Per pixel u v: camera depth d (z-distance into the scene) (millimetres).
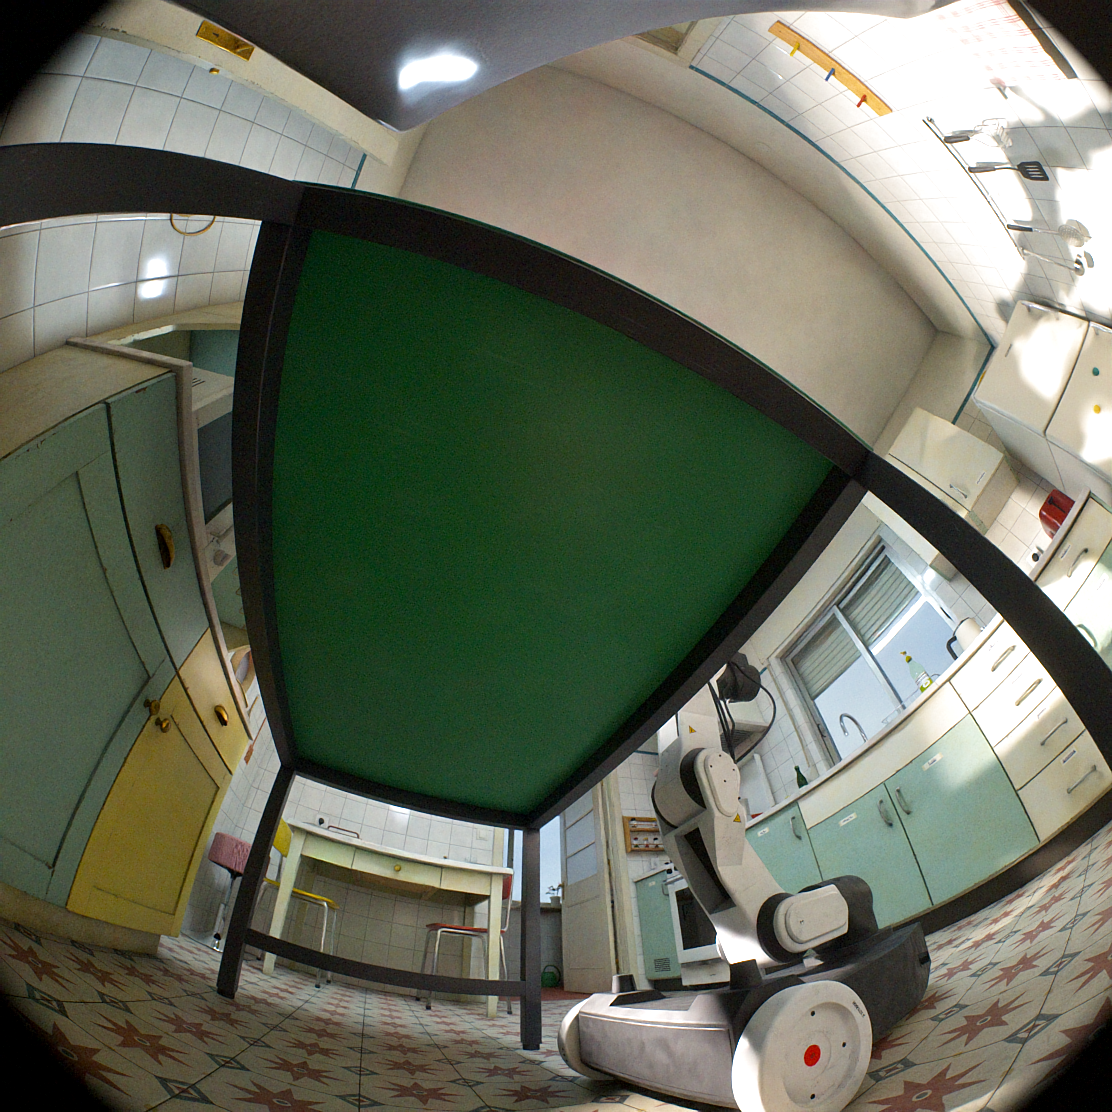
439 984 676
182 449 515
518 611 673
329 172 920
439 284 390
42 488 225
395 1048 455
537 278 356
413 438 497
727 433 505
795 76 638
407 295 394
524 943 863
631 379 465
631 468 533
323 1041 368
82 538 323
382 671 762
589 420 494
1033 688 746
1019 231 552
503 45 154
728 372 414
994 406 1039
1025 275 710
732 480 545
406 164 1369
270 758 2121
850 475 488
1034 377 828
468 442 505
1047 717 657
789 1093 131
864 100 556
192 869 633
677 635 720
